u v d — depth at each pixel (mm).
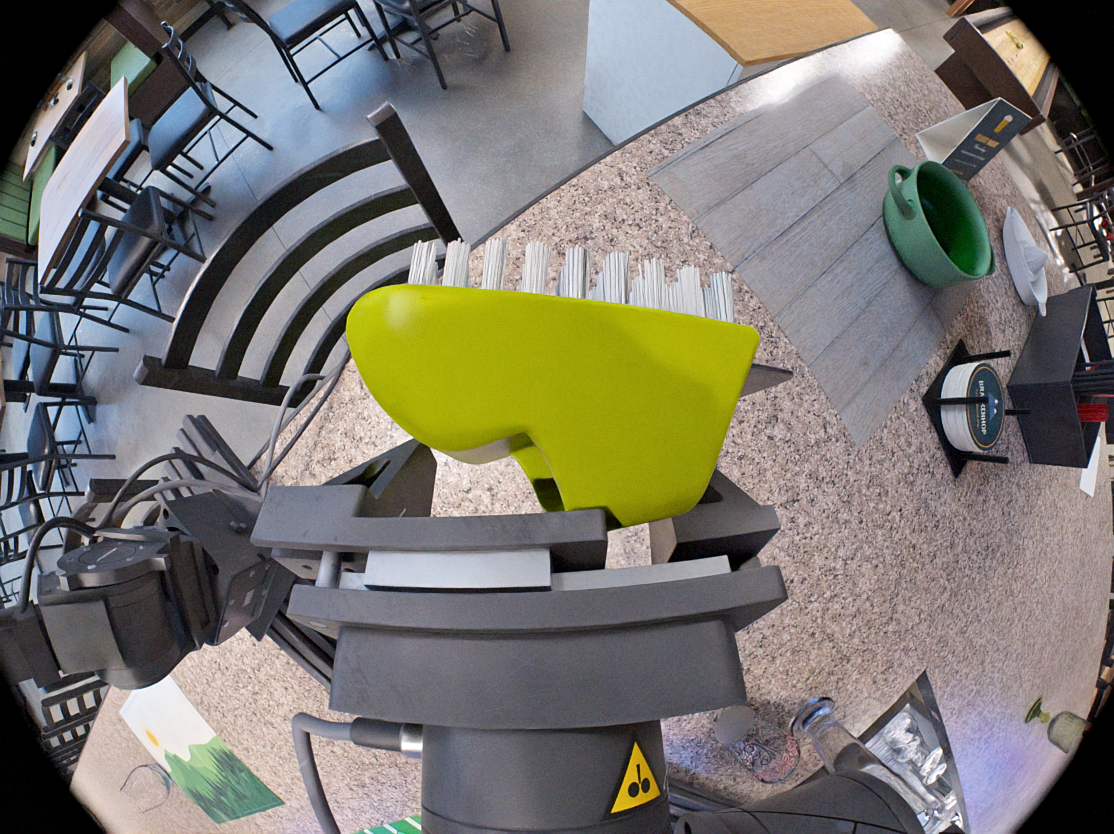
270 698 321
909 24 1341
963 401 270
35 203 908
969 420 275
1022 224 287
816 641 318
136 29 650
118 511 164
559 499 147
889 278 313
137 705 322
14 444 1397
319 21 932
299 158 1373
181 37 1283
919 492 316
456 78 1368
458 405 74
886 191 311
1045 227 1361
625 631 66
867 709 320
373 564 75
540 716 56
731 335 81
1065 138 1257
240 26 1354
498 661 63
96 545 137
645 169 313
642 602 66
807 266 313
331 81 1367
